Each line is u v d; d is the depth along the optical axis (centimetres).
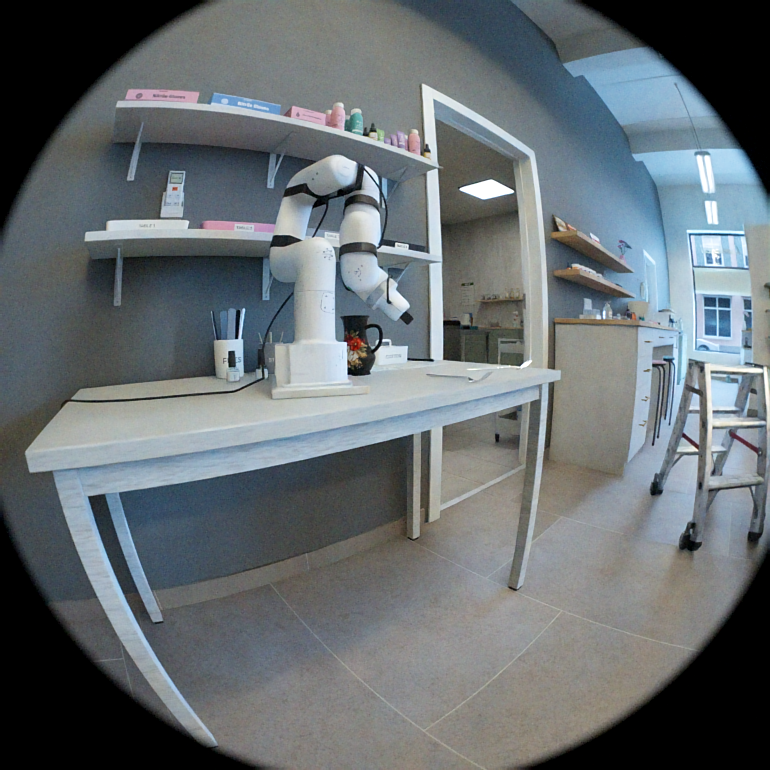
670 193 581.2
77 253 69.8
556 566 120.0
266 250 99.1
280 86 100.5
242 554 109.4
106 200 72.7
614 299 323.2
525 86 207.1
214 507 103.2
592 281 238.7
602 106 349.8
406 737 52.5
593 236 278.2
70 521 31.5
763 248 238.7
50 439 31.8
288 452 54.3
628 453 193.5
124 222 64.7
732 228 476.7
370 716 59.7
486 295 645.0
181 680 60.1
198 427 43.6
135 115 60.4
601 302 294.8
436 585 117.4
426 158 119.9
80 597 68.6
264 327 111.1
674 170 500.6
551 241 224.8
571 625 85.7
